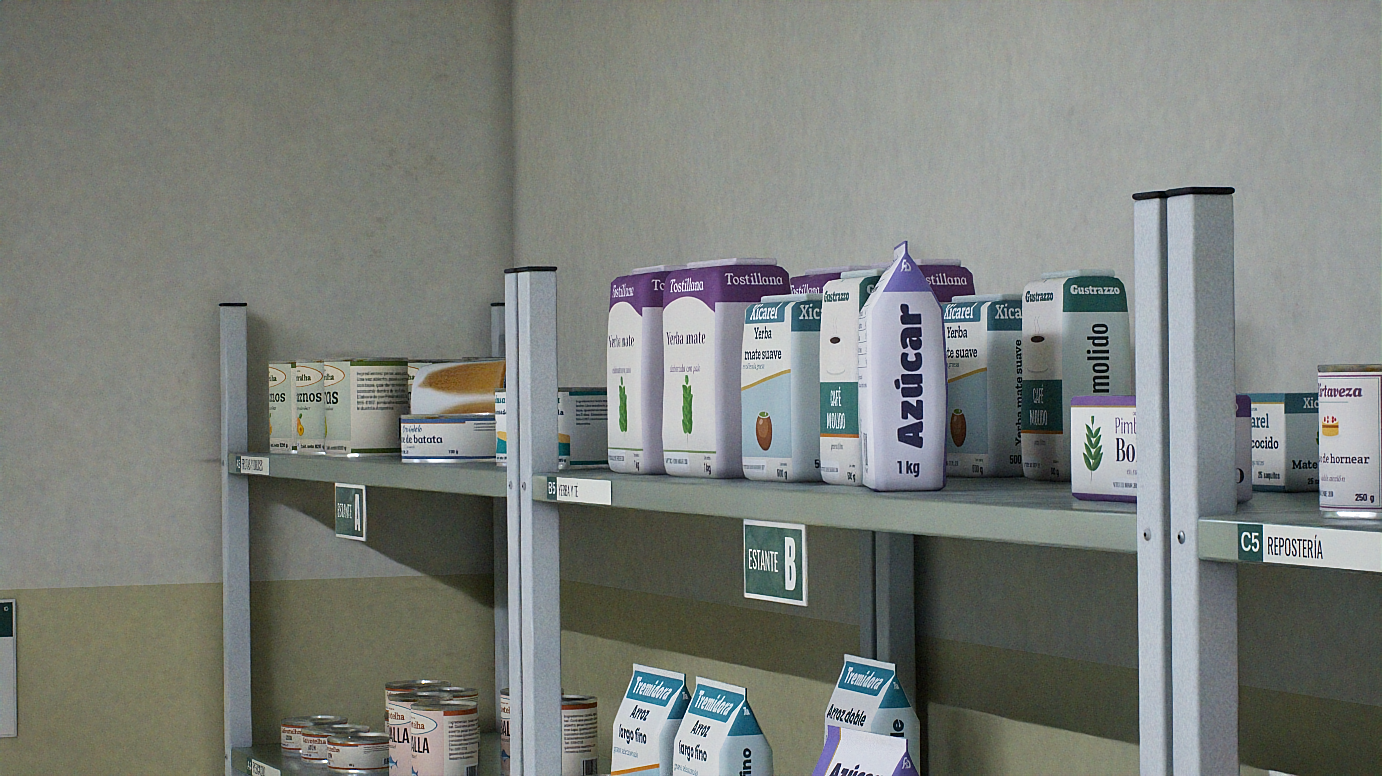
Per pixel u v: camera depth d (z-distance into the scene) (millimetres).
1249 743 2611
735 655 3626
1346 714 2479
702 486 2610
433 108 4298
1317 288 2510
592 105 4045
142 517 4150
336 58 4249
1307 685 2530
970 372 2706
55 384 4109
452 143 4308
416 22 4290
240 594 4137
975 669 3068
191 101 4176
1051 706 2926
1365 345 2450
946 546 3123
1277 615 2569
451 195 4307
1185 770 1897
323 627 4240
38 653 4100
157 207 4159
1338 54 2480
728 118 3628
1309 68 2518
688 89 3741
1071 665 2890
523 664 3030
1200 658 1886
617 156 3963
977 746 3066
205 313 4182
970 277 2841
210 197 4185
